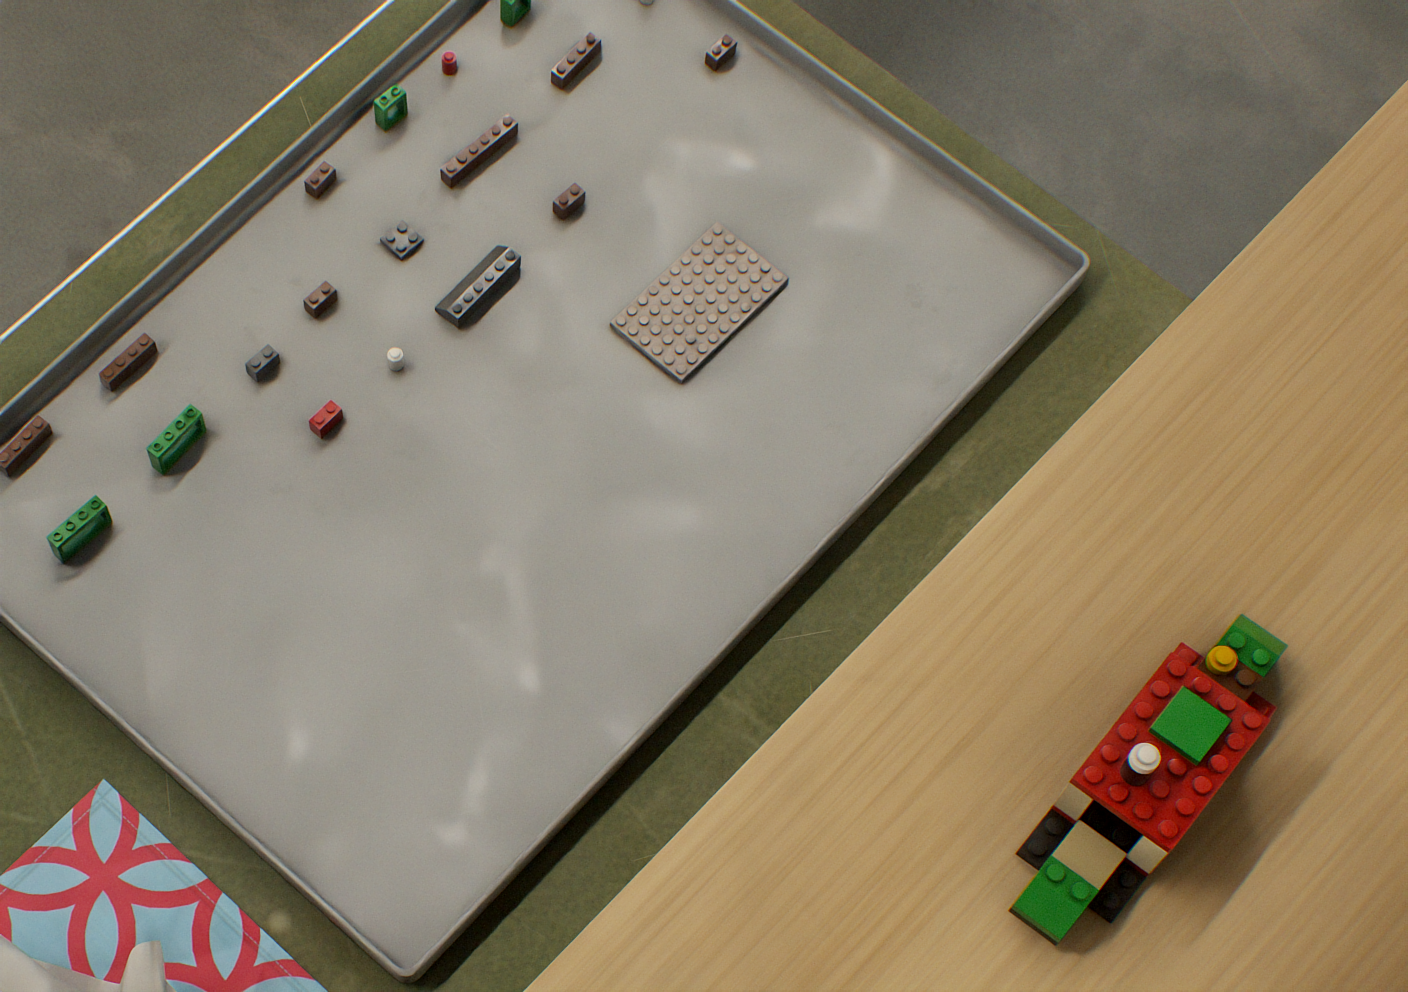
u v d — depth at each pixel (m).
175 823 1.080
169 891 1.067
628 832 1.073
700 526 1.122
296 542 1.125
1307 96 2.210
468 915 1.042
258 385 1.155
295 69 2.251
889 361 1.151
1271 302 0.707
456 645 1.104
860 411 1.141
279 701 1.097
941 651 0.670
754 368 1.151
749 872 0.648
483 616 1.109
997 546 0.681
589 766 1.081
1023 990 0.635
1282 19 2.241
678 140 1.198
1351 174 0.721
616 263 1.174
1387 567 0.675
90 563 1.124
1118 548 0.680
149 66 2.257
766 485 1.129
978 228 1.176
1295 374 0.698
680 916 0.645
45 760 1.093
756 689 1.096
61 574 1.122
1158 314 1.159
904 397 1.144
